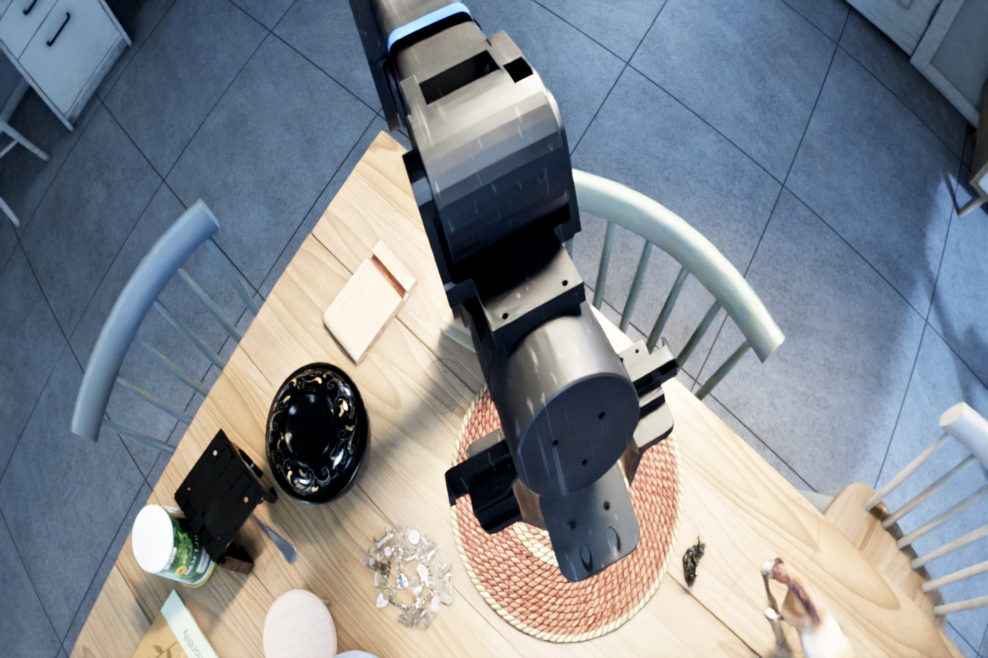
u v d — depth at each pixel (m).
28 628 1.499
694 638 0.690
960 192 1.586
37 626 1.499
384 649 0.725
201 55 2.035
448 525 0.761
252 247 1.773
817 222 1.611
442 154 0.245
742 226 1.631
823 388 1.481
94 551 1.556
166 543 0.673
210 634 0.746
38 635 1.490
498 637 0.717
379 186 0.907
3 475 1.658
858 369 1.482
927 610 0.897
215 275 1.761
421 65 0.299
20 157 2.062
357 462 0.776
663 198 1.678
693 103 1.756
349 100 1.882
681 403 0.773
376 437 0.802
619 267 1.635
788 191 1.647
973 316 1.472
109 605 0.767
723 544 0.717
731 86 1.762
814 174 1.654
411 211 0.889
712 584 0.705
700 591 0.705
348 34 1.965
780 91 1.743
